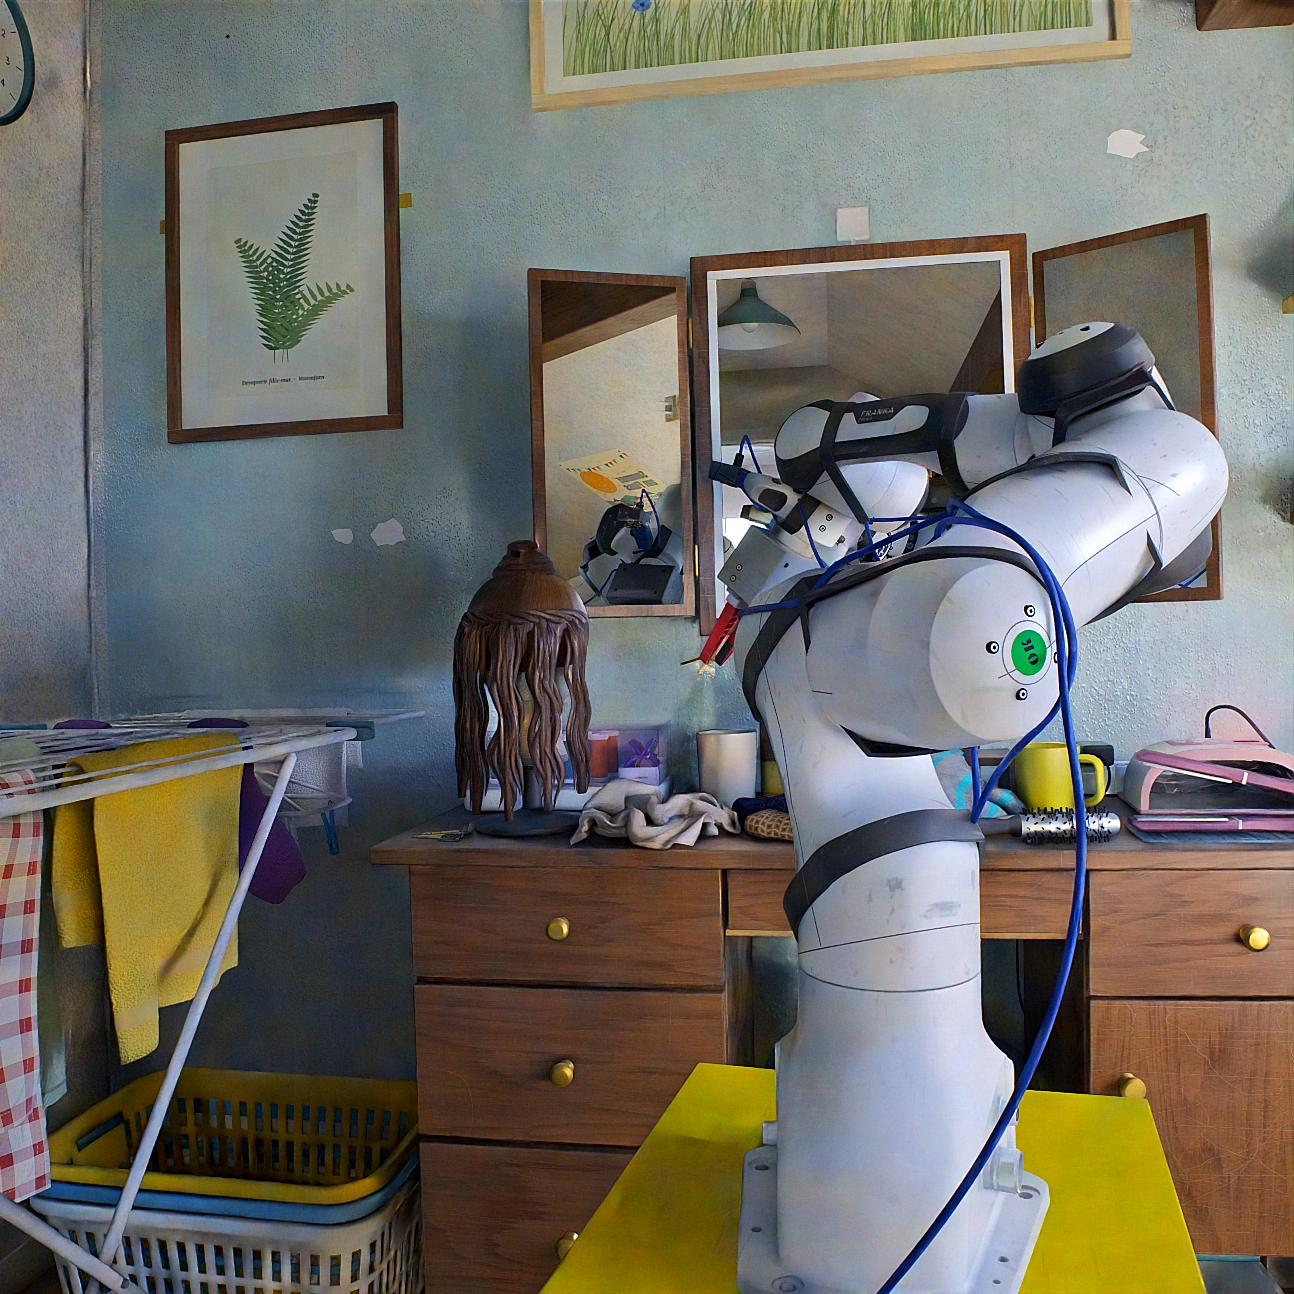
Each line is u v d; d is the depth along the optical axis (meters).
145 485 1.898
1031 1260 0.594
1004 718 0.571
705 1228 0.640
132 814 1.077
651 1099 1.290
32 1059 0.926
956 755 1.390
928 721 0.586
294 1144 1.774
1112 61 1.633
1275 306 1.600
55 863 1.040
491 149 1.792
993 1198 0.628
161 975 1.173
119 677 1.909
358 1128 1.759
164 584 1.893
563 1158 1.308
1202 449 0.729
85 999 1.872
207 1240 1.449
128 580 1.904
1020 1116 0.775
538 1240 1.314
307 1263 1.428
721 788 1.534
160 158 1.889
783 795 1.359
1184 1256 0.589
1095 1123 0.758
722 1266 0.600
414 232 1.814
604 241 1.763
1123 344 0.805
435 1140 1.342
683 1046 1.283
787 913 0.695
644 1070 1.291
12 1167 0.952
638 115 1.752
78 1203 1.469
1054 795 1.359
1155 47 1.623
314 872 1.852
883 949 0.631
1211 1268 1.537
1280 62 1.594
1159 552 0.712
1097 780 1.343
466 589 1.805
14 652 1.732
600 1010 1.299
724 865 1.253
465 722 1.352
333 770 1.752
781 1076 0.664
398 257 1.807
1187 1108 1.192
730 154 1.729
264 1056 1.871
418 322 1.814
